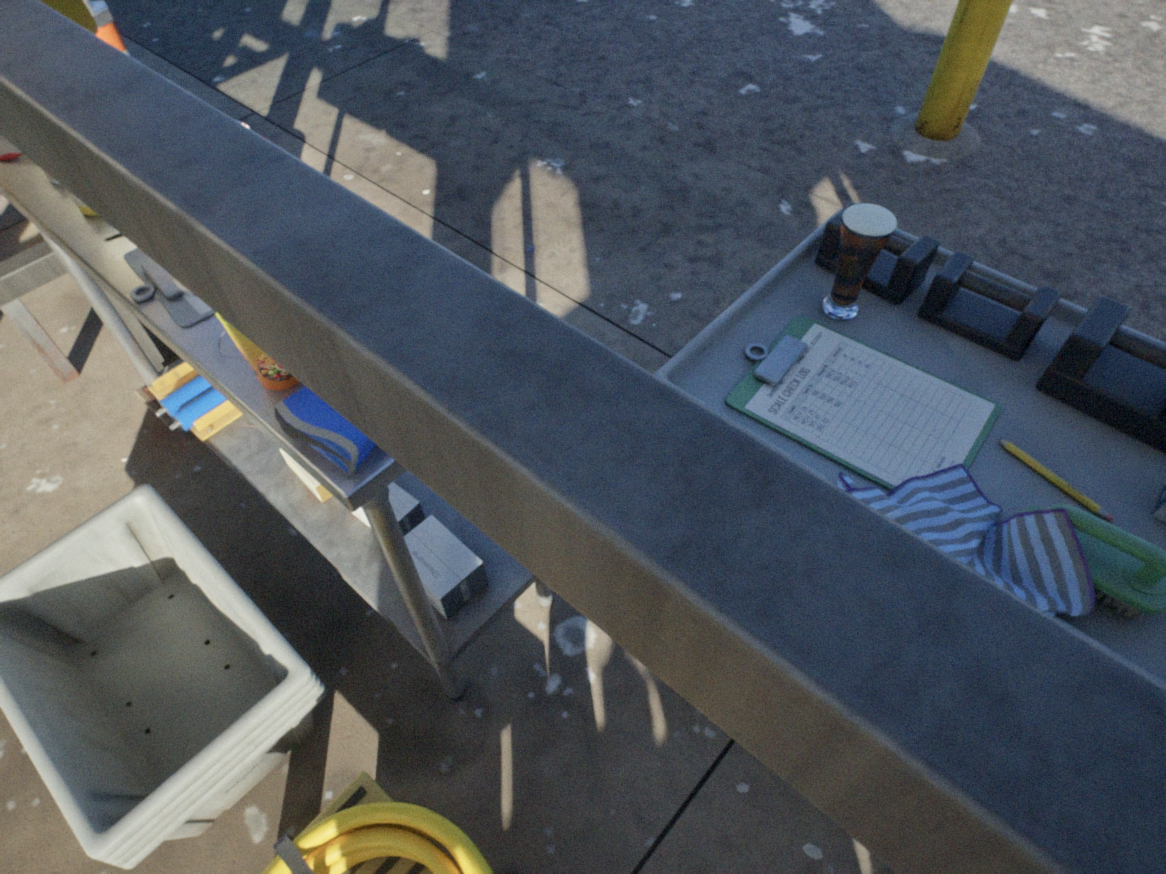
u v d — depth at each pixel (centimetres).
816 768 17.8
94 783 127.8
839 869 140.5
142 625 164.3
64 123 30.4
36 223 126.5
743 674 17.4
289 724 136.8
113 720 151.6
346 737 157.4
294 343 26.3
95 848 116.3
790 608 16.6
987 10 251.9
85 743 137.8
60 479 200.8
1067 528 84.4
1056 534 85.4
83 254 118.7
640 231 261.9
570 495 18.6
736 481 18.8
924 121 287.8
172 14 381.3
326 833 116.0
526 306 22.9
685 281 245.0
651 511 18.3
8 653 141.0
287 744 151.7
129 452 205.9
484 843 144.5
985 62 266.7
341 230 25.5
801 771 18.5
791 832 144.5
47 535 189.9
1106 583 83.9
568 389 20.8
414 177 285.7
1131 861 13.5
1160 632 84.7
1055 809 14.0
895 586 16.9
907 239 125.9
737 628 16.4
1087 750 14.6
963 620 16.3
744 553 17.5
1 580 145.7
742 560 17.4
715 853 142.6
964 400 105.8
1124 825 13.8
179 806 124.7
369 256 24.6
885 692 15.4
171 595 169.0
